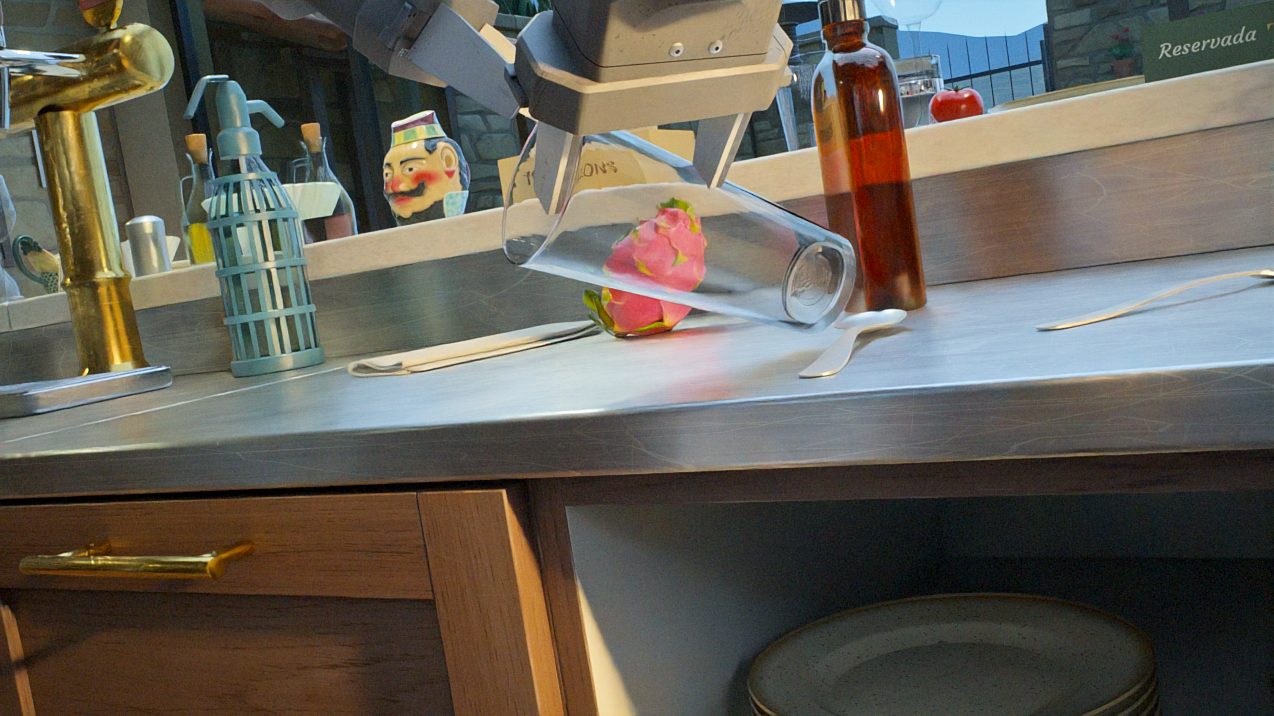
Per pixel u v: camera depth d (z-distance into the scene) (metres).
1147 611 0.819
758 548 0.729
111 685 0.758
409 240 1.247
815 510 0.804
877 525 0.896
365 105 4.072
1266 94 0.829
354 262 1.291
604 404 0.537
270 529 0.646
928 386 0.446
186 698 0.720
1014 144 0.920
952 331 0.618
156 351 1.541
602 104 0.484
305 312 1.252
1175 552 0.925
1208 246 0.895
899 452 0.454
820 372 0.516
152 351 1.545
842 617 0.728
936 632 0.704
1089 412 0.416
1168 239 0.908
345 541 0.618
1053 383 0.421
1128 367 0.413
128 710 0.753
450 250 1.221
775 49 0.515
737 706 0.690
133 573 0.642
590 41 0.468
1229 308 0.535
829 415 0.466
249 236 1.217
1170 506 0.922
